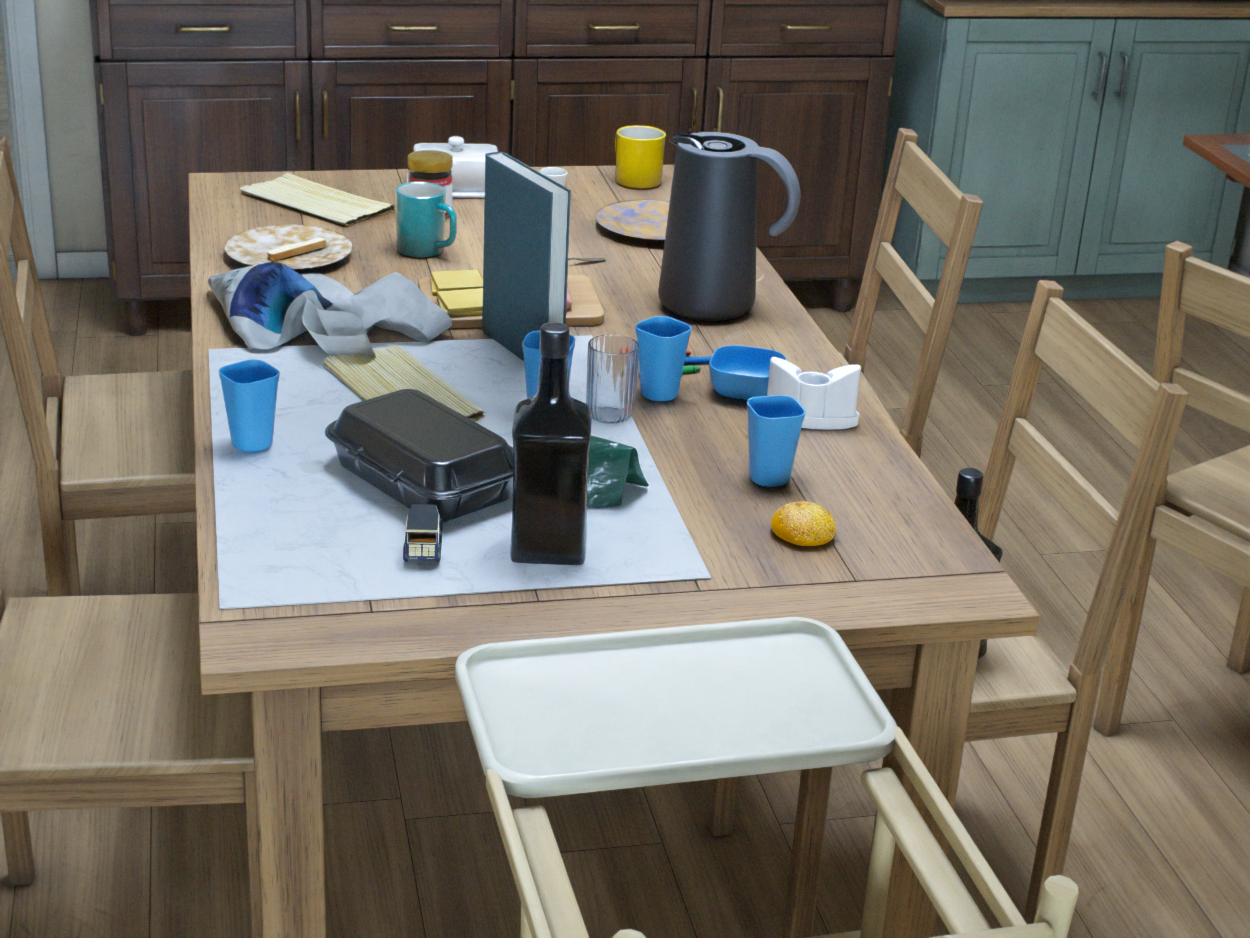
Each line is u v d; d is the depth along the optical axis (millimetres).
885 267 3324
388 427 2262
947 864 1683
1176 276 2836
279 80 4298
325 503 2246
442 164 3106
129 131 4280
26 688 2389
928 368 3088
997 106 4732
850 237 4772
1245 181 3580
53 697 2375
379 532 2189
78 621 2536
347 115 4373
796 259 4761
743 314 2826
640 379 2552
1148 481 2387
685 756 1793
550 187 2515
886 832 1786
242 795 2319
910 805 1758
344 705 2018
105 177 4337
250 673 1927
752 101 4553
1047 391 4520
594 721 1838
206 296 2808
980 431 4302
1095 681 2513
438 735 3142
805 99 4578
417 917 2736
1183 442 4302
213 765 2276
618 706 1863
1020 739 3213
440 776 3041
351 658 1954
